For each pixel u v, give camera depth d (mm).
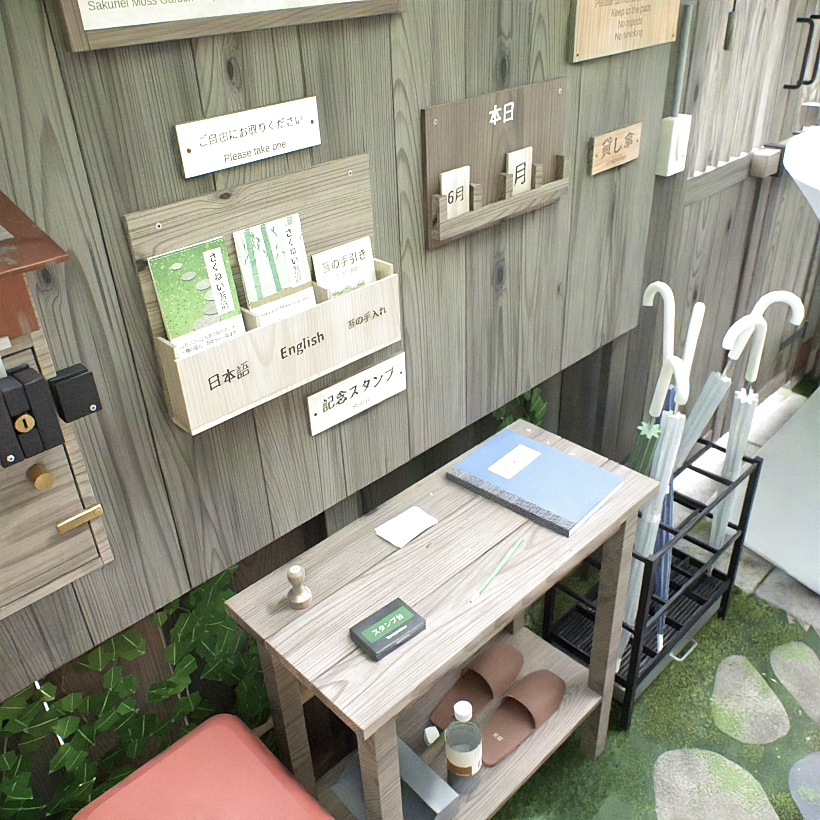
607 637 1542
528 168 1315
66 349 882
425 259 1245
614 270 1672
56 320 862
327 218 1067
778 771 1700
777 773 1696
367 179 1093
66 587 991
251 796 1098
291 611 1151
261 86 937
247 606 1163
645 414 2197
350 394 1220
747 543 2303
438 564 1225
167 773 1133
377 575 1209
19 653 976
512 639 1767
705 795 1658
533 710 1548
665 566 1753
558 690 1606
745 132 2075
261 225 992
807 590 2155
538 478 1380
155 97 853
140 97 841
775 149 2104
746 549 2304
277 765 1143
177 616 1249
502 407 1663
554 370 1643
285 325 1019
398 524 1303
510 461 1427
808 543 2169
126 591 1059
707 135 1903
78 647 1036
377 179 1116
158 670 1260
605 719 1690
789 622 2062
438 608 1146
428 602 1157
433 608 1146
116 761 1265
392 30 1043
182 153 888
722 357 2486
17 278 665
